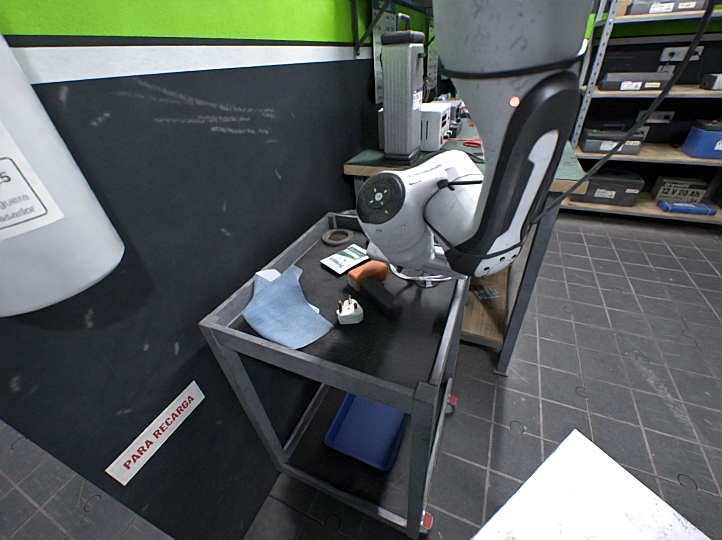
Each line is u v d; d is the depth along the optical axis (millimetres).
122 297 460
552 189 791
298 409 1048
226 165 594
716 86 1679
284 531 881
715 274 1720
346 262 727
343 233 886
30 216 240
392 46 776
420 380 471
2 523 923
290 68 711
